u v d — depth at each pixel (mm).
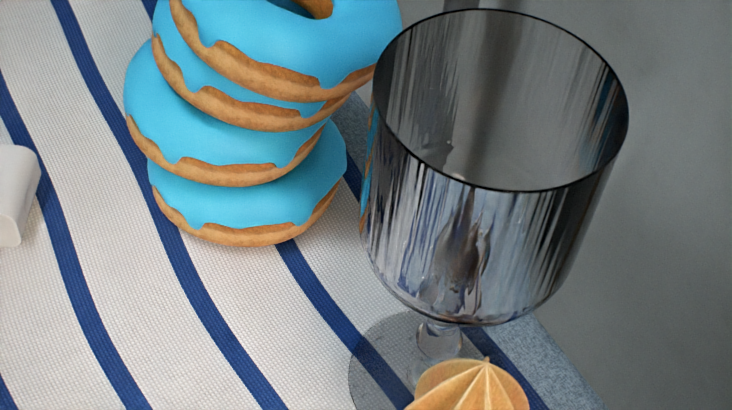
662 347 704
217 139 431
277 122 420
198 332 449
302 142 447
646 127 631
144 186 500
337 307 463
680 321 674
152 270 469
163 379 433
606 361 777
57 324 446
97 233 480
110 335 445
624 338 742
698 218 619
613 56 634
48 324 446
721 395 664
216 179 443
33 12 576
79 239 477
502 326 464
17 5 578
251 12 374
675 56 584
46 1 582
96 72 549
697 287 645
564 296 796
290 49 374
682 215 632
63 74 546
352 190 508
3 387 425
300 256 480
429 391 302
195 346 445
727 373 650
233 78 386
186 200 458
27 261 466
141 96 439
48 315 449
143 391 429
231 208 455
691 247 635
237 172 439
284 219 460
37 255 469
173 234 483
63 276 463
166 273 468
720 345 646
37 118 524
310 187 466
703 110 580
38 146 512
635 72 621
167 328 449
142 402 425
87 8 581
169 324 451
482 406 291
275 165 443
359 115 544
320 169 473
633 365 745
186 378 434
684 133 602
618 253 709
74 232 479
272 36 373
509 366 449
